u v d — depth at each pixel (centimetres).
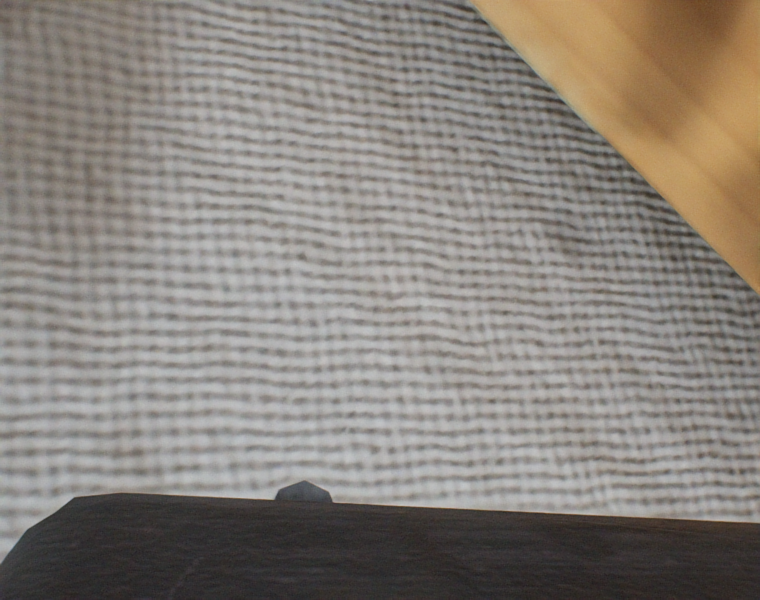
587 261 22.7
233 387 18.5
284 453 18.5
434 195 21.6
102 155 18.9
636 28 18.9
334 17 22.0
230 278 19.2
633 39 19.1
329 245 20.2
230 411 18.3
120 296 18.2
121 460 17.3
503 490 20.1
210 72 20.4
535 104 23.6
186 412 18.0
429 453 19.7
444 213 21.6
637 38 19.1
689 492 21.9
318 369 19.3
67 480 16.9
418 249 21.0
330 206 20.5
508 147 22.8
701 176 20.2
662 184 20.9
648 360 22.5
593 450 21.2
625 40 19.2
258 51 21.0
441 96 22.5
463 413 20.2
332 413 19.1
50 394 17.2
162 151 19.4
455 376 20.4
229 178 19.8
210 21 20.8
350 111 21.4
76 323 17.7
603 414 21.6
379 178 21.2
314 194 20.5
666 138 20.1
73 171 18.6
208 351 18.5
